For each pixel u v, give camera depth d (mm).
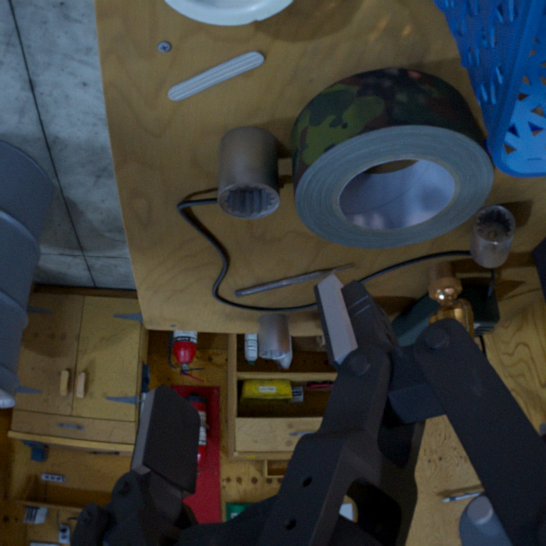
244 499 2496
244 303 560
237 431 2313
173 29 229
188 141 312
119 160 325
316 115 271
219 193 289
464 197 291
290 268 483
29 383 2201
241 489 2522
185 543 94
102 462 2442
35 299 2426
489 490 60
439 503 2626
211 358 2880
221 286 516
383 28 231
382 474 88
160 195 366
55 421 2140
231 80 266
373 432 89
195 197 370
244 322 615
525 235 434
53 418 2145
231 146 297
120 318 2471
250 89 273
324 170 267
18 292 1452
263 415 2722
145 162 329
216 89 272
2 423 2424
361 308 124
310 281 512
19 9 1024
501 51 130
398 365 100
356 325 120
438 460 2771
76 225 2005
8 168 1471
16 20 1052
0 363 1283
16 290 1438
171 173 342
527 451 60
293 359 2964
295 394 2737
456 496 2619
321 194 288
